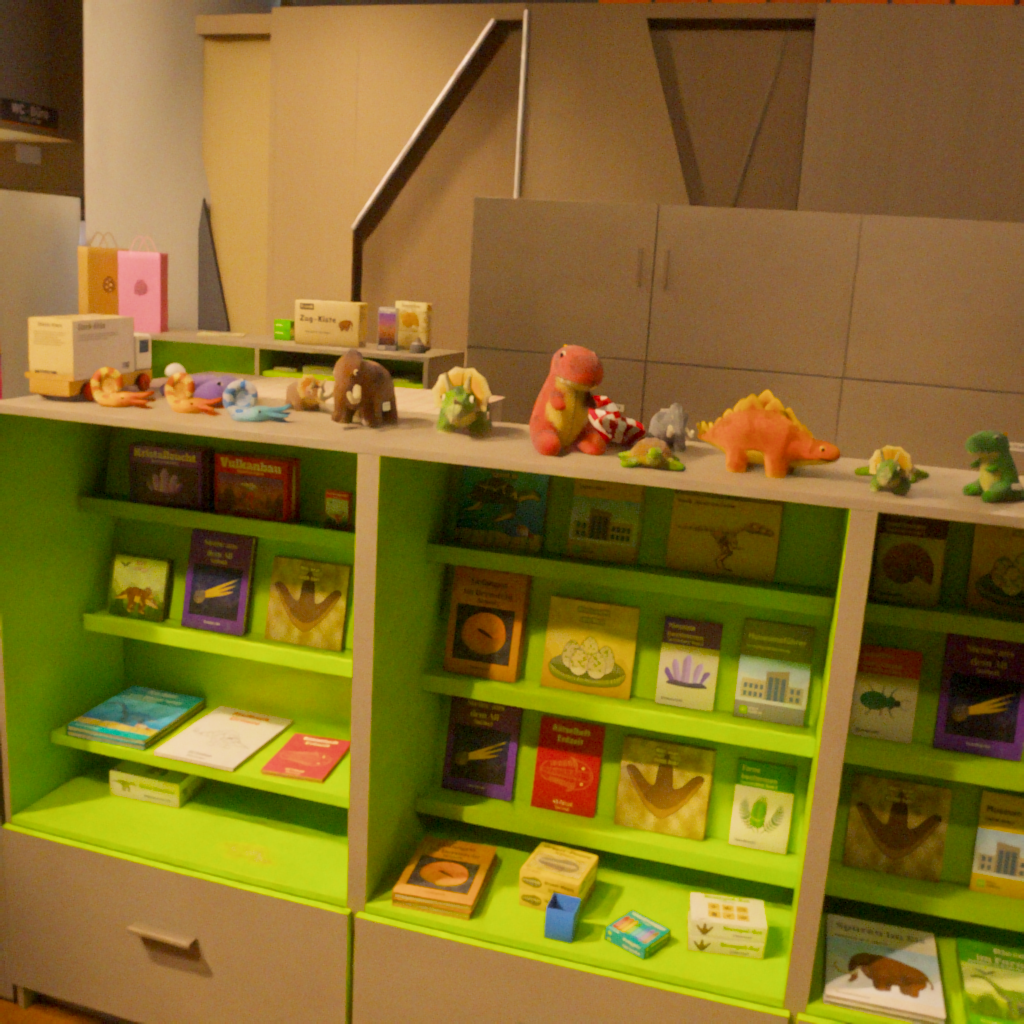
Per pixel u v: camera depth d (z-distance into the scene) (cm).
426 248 463.6
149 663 284.1
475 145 449.0
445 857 239.1
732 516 227.7
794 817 235.4
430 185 457.8
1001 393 345.1
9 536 239.7
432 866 235.2
